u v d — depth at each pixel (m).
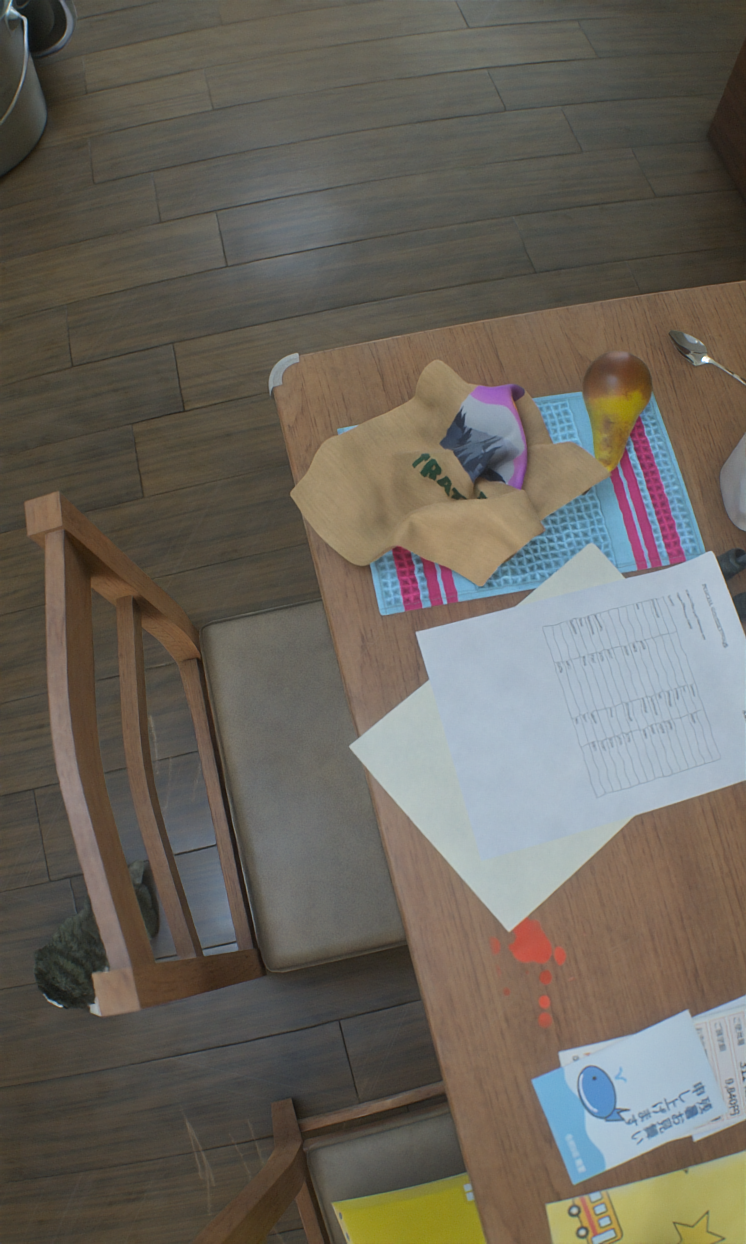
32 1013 1.422
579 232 1.893
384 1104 1.223
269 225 1.877
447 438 0.919
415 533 0.852
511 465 0.893
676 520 0.930
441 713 0.868
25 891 1.480
